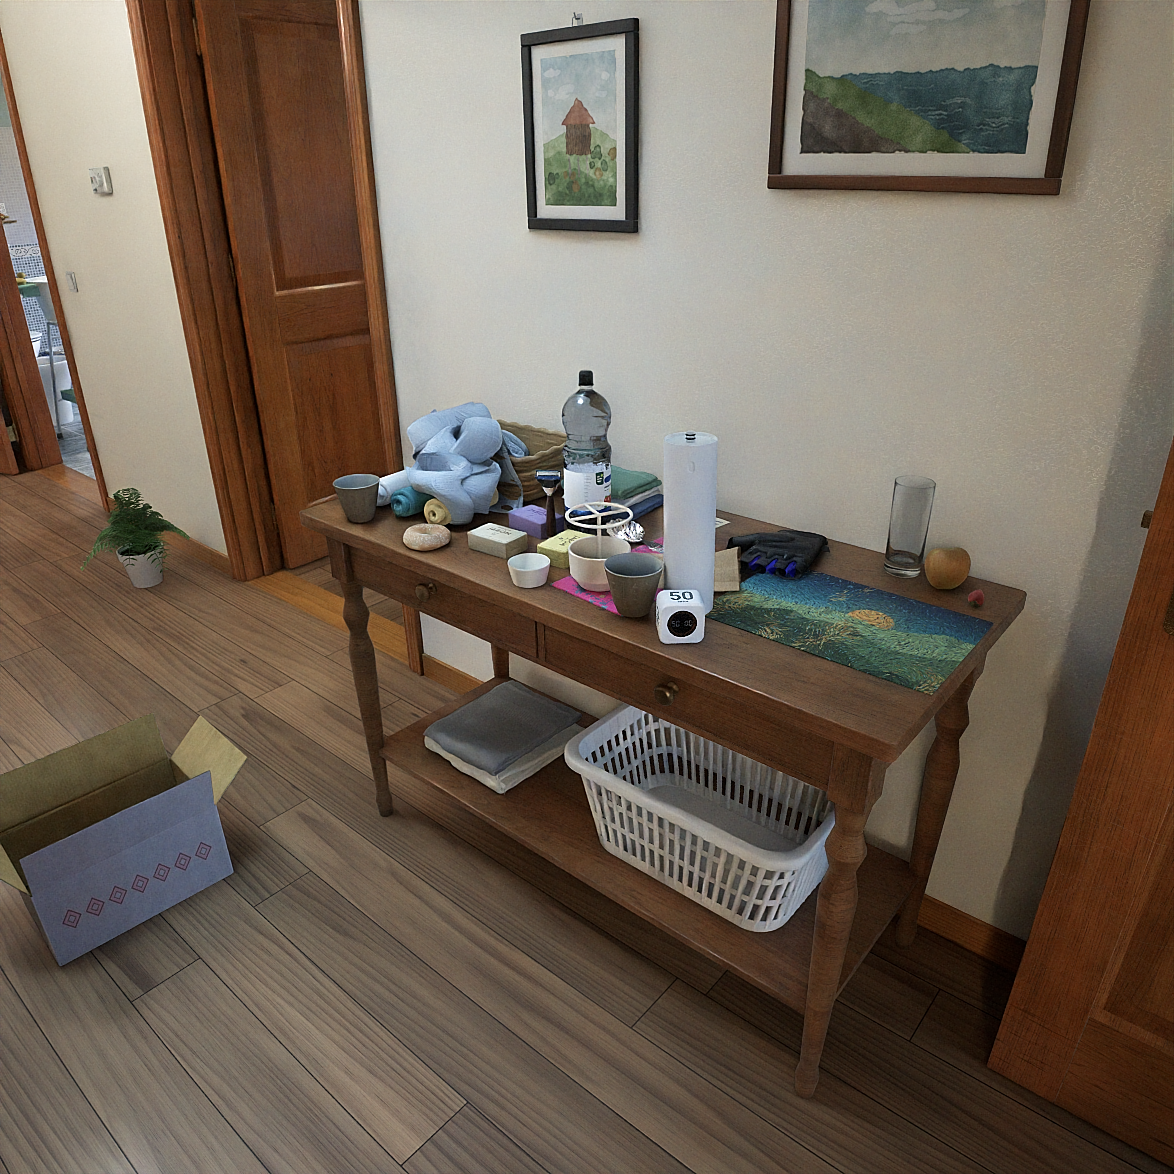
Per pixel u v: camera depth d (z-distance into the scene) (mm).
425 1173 1322
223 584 3286
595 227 1688
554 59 1620
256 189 2855
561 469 1821
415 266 2086
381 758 2013
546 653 1463
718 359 1630
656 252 1637
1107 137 1115
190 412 3141
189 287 2833
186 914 1807
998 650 1465
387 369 2262
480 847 1989
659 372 1728
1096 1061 1310
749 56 1390
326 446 3356
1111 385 1217
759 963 1441
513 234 1851
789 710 1104
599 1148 1357
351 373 3350
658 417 1768
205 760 1922
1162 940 1182
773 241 1478
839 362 1476
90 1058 1495
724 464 1703
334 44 2913
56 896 1630
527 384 1977
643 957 1701
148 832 1730
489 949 1724
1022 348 1279
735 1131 1378
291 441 3229
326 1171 1323
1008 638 1446
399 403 2309
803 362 1520
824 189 1376
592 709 2221
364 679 1905
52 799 1817
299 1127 1388
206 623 3000
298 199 2982
